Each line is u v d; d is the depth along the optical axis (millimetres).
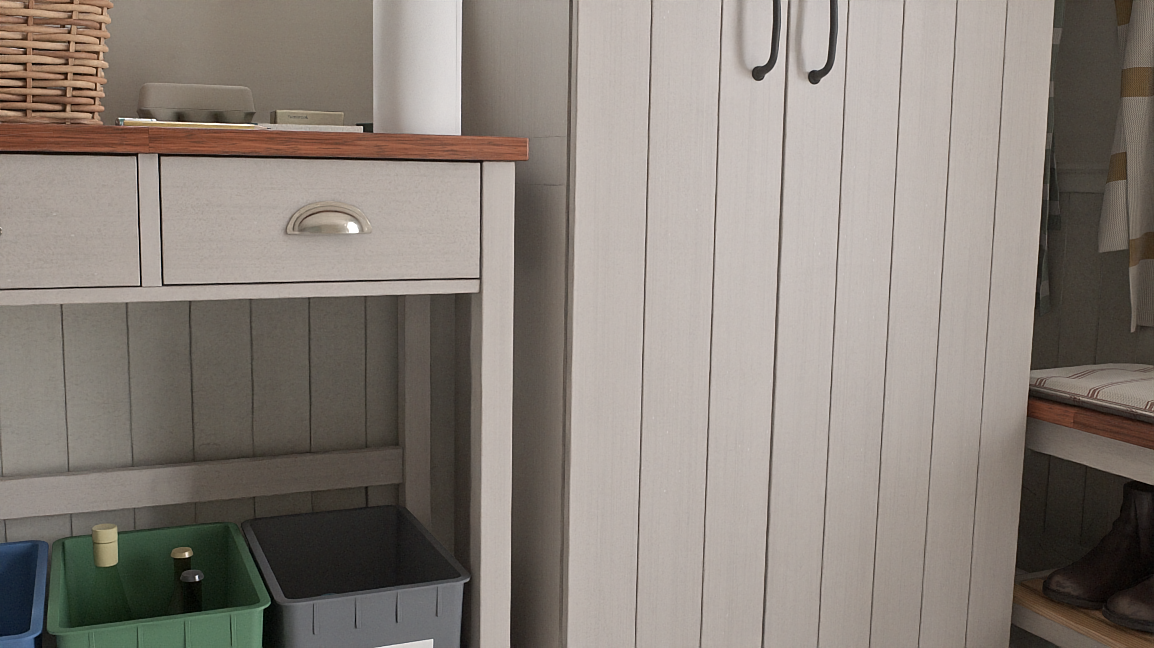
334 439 1858
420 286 1431
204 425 1769
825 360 1637
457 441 1928
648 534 1551
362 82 1810
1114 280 2129
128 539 1668
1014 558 1846
